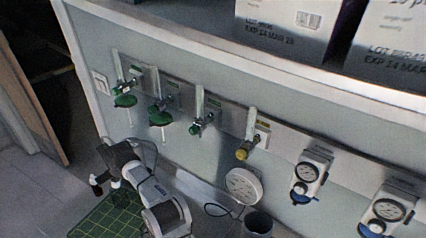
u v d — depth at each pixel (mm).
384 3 364
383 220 643
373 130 669
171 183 1299
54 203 2317
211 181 1188
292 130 778
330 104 694
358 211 825
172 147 1220
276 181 954
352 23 463
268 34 465
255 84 787
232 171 953
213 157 1086
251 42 490
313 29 420
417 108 356
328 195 856
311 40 430
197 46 499
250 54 446
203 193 1255
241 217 1178
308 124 759
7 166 2585
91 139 2864
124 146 784
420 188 666
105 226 1134
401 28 367
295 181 750
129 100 1036
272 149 859
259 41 481
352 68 419
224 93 872
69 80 3618
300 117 762
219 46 472
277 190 976
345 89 391
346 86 388
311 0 403
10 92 2266
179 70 933
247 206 1117
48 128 2305
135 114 1246
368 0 468
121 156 755
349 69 422
